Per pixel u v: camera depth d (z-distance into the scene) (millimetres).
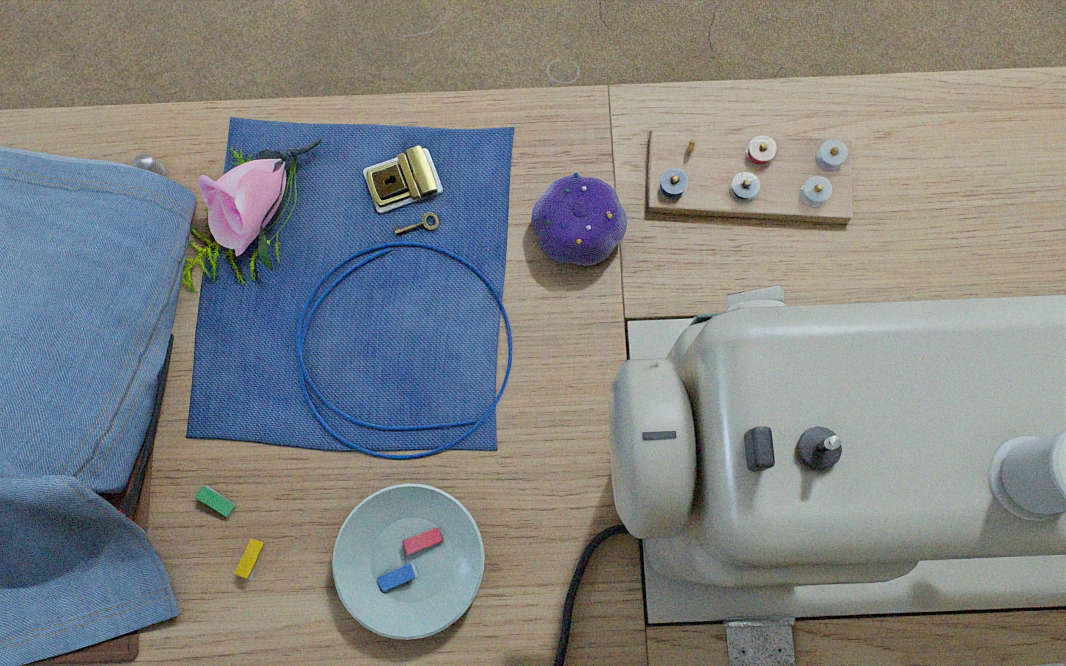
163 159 674
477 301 643
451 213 660
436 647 587
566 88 685
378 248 652
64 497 539
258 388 629
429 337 637
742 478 349
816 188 636
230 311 642
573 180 624
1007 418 351
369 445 619
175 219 636
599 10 1553
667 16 1549
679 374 425
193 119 682
